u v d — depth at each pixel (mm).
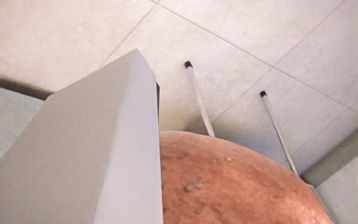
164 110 1927
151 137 56
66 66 1601
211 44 1762
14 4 1382
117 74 64
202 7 1627
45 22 1457
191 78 1745
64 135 54
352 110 2426
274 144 2395
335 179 2594
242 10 1700
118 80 62
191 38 1707
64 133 55
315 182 2657
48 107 69
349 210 2511
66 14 1463
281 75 2032
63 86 1656
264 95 2048
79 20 1493
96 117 54
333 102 2315
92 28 1531
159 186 50
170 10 1589
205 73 1860
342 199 2546
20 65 1534
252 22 1757
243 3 1679
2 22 1408
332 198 2580
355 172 2538
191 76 1748
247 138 2275
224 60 1846
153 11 1567
